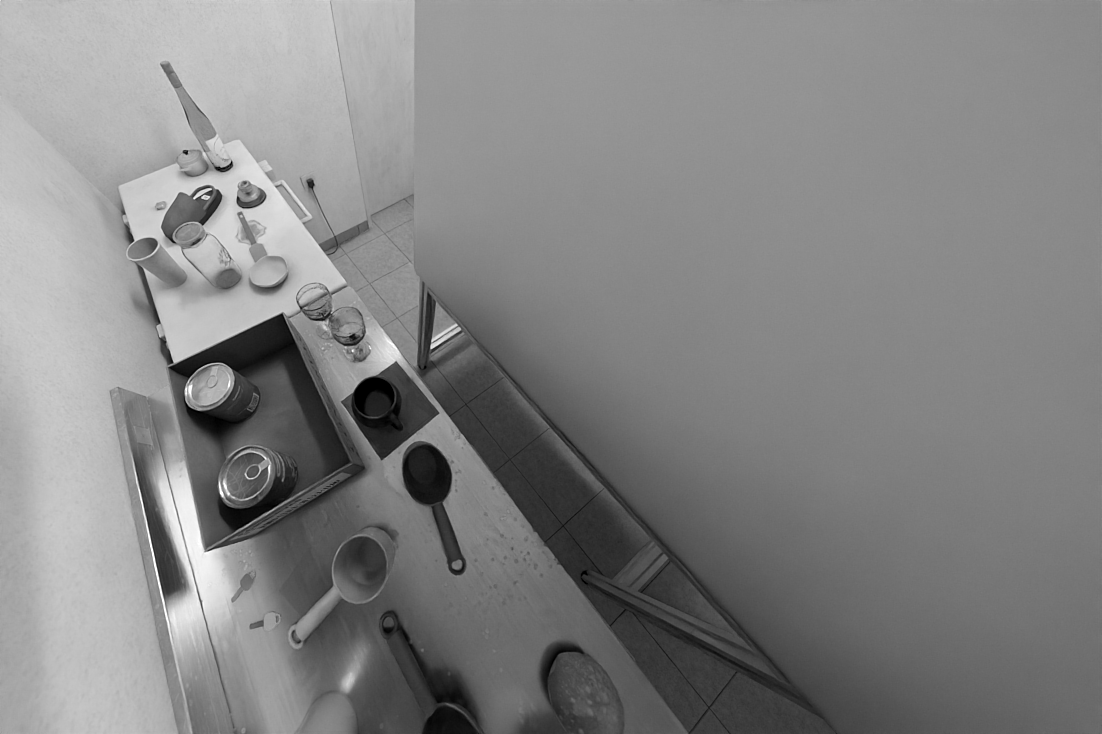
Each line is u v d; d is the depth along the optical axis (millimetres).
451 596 508
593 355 492
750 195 249
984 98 158
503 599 502
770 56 206
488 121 428
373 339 748
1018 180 161
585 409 583
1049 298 170
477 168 493
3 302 527
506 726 435
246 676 475
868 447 267
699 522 485
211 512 502
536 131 376
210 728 418
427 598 508
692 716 1015
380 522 564
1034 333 178
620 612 1150
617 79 283
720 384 347
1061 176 152
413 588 516
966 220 178
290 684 468
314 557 544
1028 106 150
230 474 508
